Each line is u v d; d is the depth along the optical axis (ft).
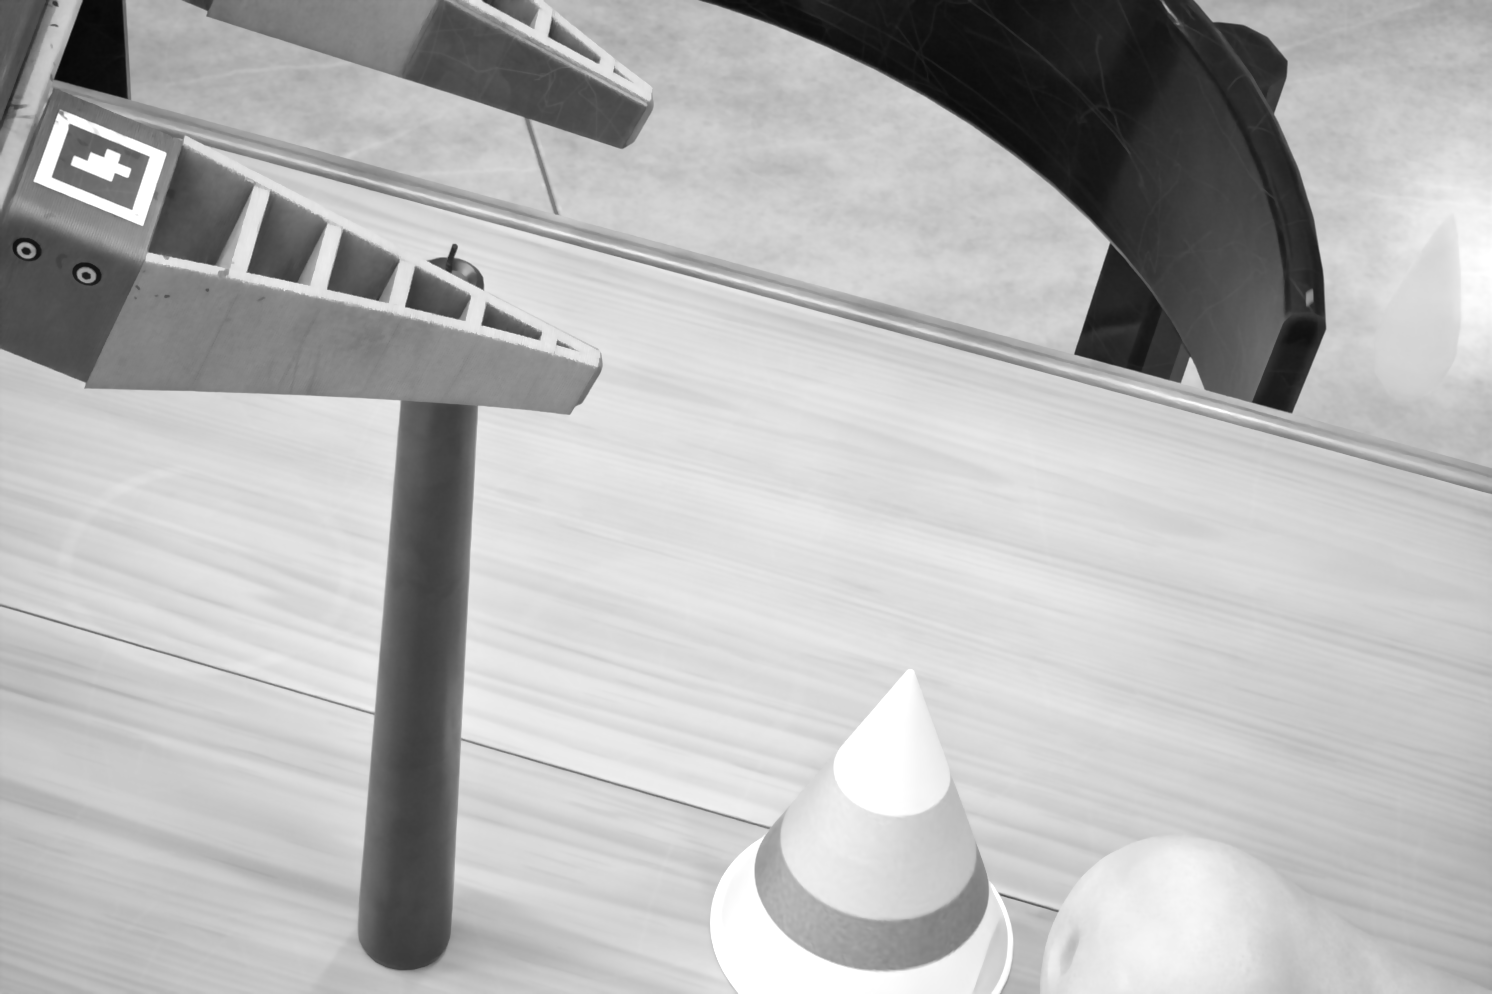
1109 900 3.089
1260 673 3.527
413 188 3.859
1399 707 3.514
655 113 7.869
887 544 3.592
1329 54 8.197
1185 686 3.508
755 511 3.605
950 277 7.622
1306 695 3.514
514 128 7.799
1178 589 3.588
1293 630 3.566
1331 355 7.574
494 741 3.390
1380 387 7.526
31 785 3.309
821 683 3.470
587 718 3.417
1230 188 4.028
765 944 3.209
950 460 3.672
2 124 2.215
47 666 3.399
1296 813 3.419
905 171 7.820
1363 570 3.626
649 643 3.483
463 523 2.902
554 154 7.757
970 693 3.478
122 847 3.274
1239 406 3.771
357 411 3.644
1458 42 8.265
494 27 2.422
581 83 2.442
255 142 3.884
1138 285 4.318
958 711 3.463
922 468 3.662
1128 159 4.217
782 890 3.192
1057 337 7.536
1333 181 7.922
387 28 2.434
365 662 3.437
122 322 2.176
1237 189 4.011
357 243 2.247
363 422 3.635
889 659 3.497
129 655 3.417
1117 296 4.357
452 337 2.245
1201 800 3.419
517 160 7.735
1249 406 3.775
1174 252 4.155
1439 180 7.956
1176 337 4.351
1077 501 3.652
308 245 2.252
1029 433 3.706
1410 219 7.866
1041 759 3.434
